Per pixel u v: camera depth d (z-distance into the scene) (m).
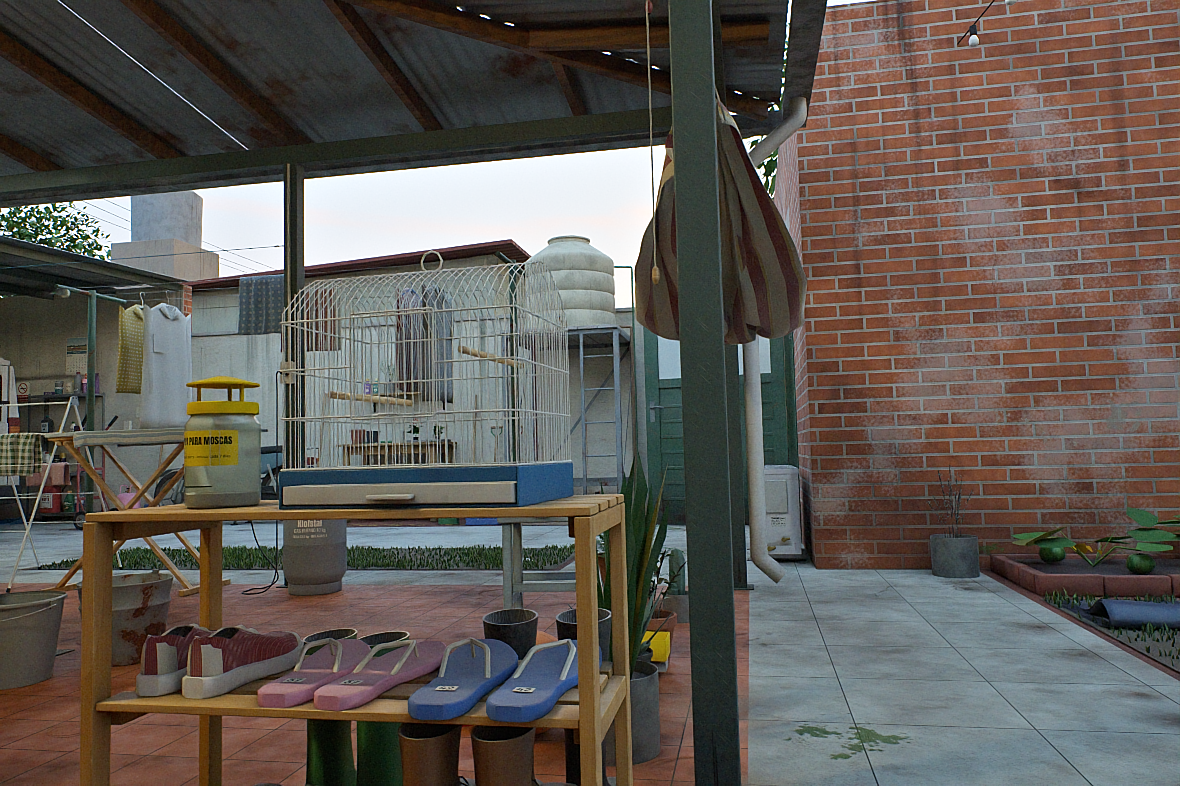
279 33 3.751
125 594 2.744
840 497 4.477
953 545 4.079
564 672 1.113
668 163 1.941
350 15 3.510
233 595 4.135
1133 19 4.342
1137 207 4.285
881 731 1.937
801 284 2.383
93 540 1.125
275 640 1.248
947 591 3.719
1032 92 4.415
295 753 1.895
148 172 4.687
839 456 4.490
